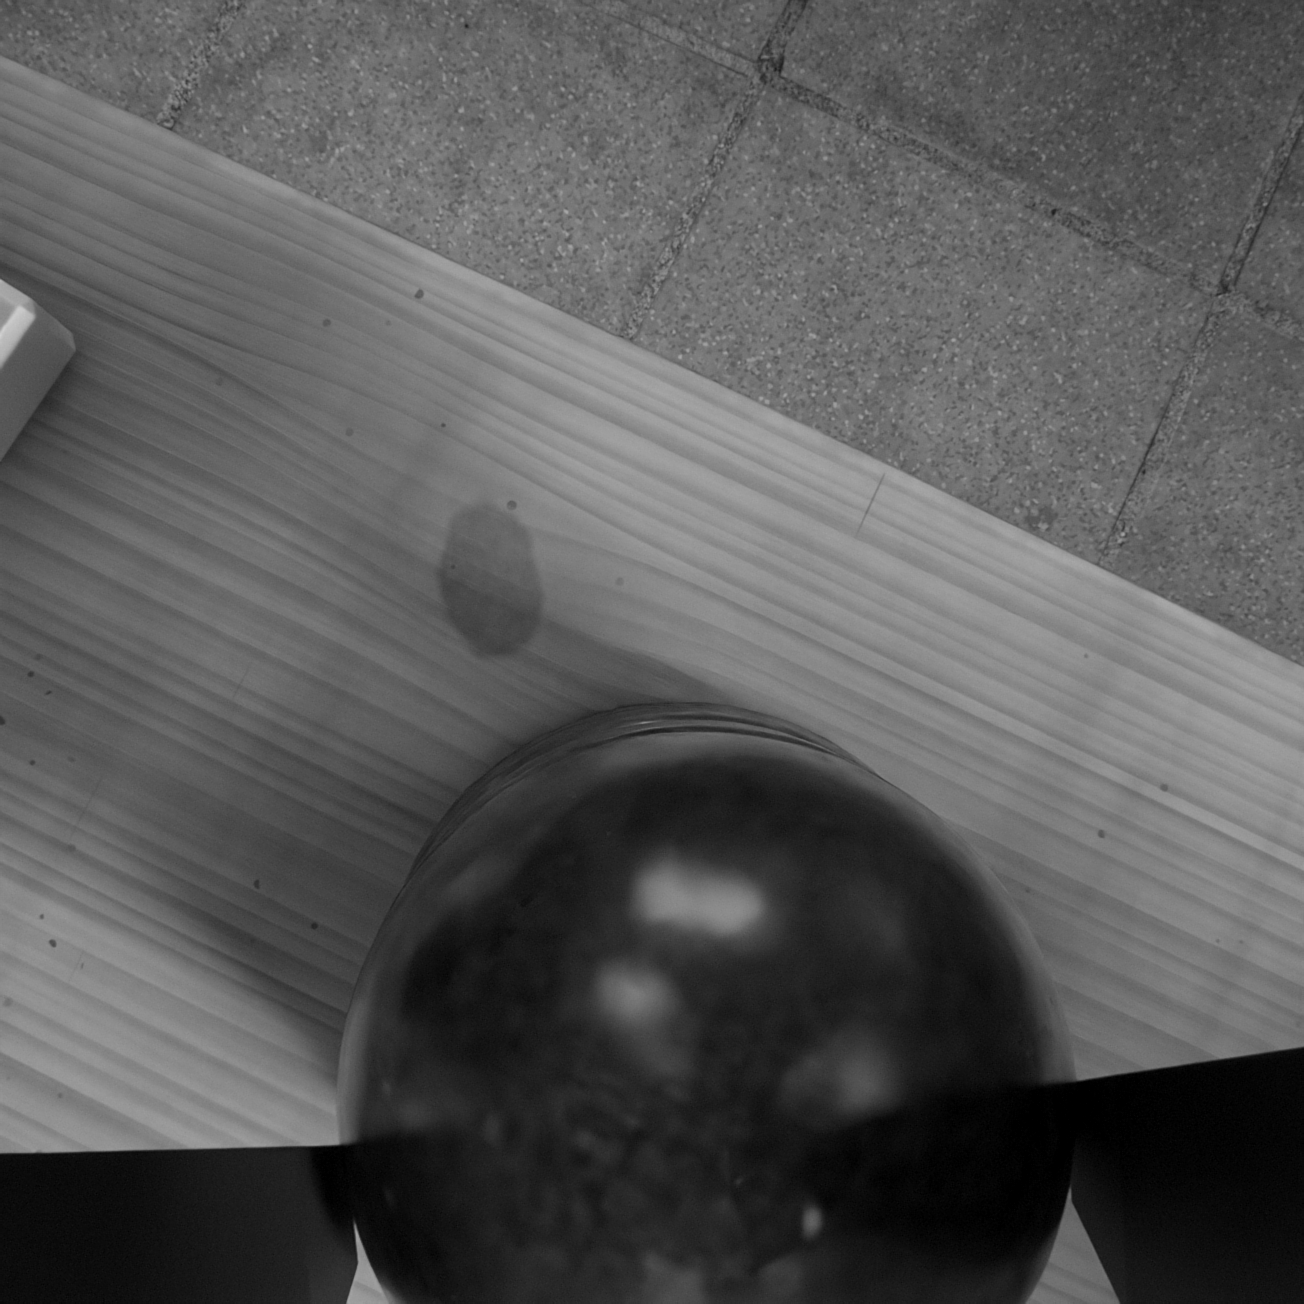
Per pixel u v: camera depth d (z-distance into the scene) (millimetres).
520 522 180
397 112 1015
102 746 176
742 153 1018
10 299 164
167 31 1016
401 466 180
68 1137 171
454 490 180
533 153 1014
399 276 182
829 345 1006
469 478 180
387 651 178
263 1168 99
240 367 180
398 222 1007
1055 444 1004
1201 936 177
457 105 1016
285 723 177
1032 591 180
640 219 1012
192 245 182
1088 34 1035
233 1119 172
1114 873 177
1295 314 1018
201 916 174
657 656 178
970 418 1004
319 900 175
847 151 1020
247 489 179
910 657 179
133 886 174
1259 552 1001
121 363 180
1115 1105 105
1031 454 1003
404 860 175
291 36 1018
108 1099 172
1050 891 177
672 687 178
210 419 180
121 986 173
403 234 1007
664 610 179
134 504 179
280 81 1015
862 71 1027
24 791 175
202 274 181
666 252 1011
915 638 180
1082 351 1011
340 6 1021
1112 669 180
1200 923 177
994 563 181
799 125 1021
